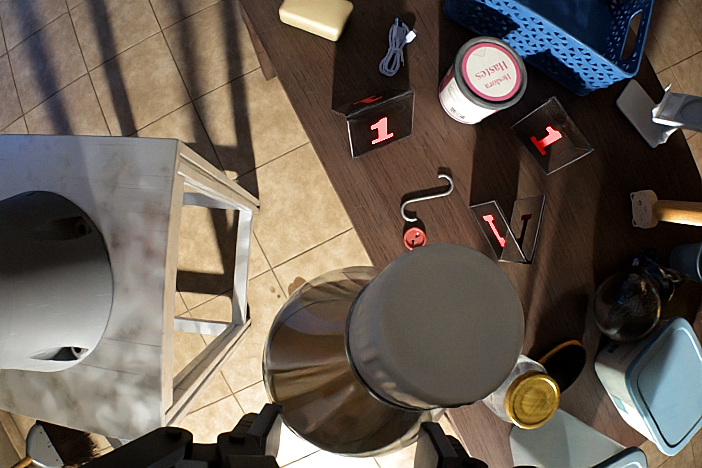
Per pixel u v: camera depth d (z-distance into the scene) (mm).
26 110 1278
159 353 500
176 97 1317
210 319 1303
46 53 1289
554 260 574
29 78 1282
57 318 408
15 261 352
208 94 1324
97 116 1297
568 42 481
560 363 543
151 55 1315
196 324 1164
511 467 561
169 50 1320
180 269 1301
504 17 506
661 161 593
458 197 567
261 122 1332
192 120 1318
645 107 587
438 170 567
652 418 472
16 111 1275
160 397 498
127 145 505
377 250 558
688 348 479
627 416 545
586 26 585
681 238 592
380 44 567
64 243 434
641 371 473
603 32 587
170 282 532
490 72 482
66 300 419
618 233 583
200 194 1177
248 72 1336
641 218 561
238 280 1176
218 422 1292
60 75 1291
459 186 568
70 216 468
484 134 573
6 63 1276
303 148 1338
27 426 1240
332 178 557
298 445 1307
